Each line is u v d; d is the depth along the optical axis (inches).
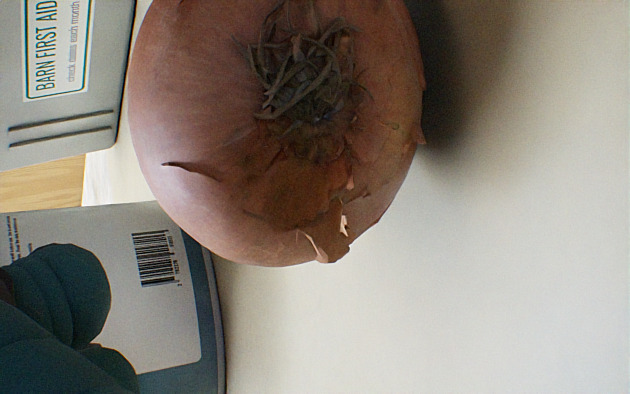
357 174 7.97
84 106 28.35
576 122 6.85
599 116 6.58
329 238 8.24
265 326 15.68
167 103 7.83
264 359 15.97
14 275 4.55
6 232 18.08
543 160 7.33
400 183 8.69
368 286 11.13
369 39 7.91
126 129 28.87
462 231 8.75
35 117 27.87
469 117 8.41
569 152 6.98
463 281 8.83
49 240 18.13
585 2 6.58
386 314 10.69
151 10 8.29
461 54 8.42
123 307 17.90
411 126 8.43
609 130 6.48
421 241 9.62
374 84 7.87
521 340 7.92
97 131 29.80
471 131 8.40
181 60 7.74
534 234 7.57
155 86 7.92
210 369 18.67
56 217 18.84
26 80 25.90
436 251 9.32
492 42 7.88
